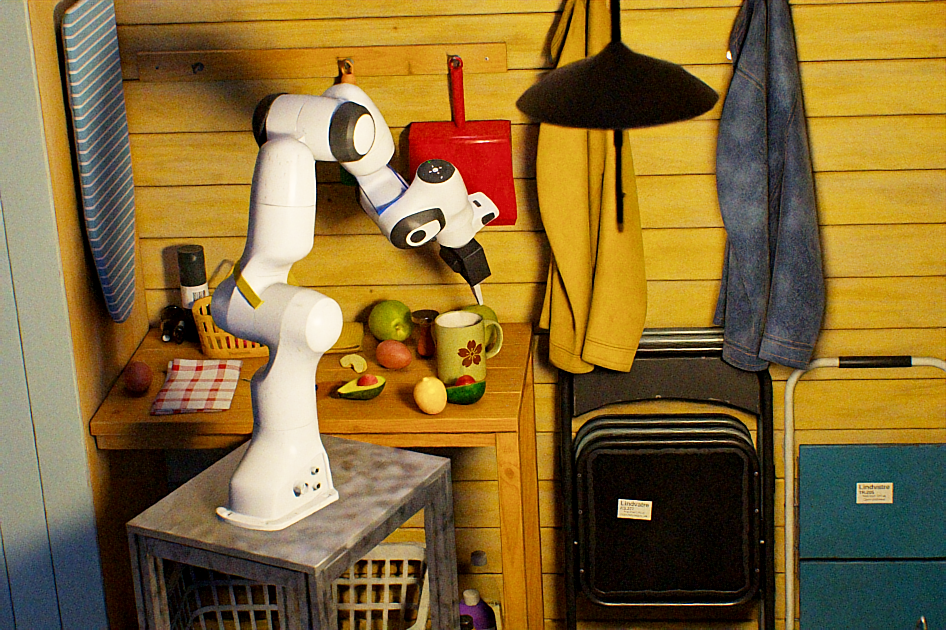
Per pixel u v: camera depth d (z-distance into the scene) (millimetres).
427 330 4021
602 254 3889
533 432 4220
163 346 4170
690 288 4143
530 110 2052
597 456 4153
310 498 3417
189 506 3438
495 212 3787
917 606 4244
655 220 4096
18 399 3768
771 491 4116
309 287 4220
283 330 3284
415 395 3740
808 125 3996
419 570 4439
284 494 3361
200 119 4102
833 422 4224
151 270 4233
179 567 4345
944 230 4050
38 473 3822
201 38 4040
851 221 4060
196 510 3422
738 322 3933
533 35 3979
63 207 3687
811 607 4267
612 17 2057
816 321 3896
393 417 3767
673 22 3945
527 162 4075
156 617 3437
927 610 4244
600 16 3856
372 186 3717
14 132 3575
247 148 4116
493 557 4411
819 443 4244
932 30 3906
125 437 3849
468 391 3766
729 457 4128
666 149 4040
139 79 4090
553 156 3858
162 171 4151
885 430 4223
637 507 4164
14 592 3922
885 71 3943
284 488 3358
